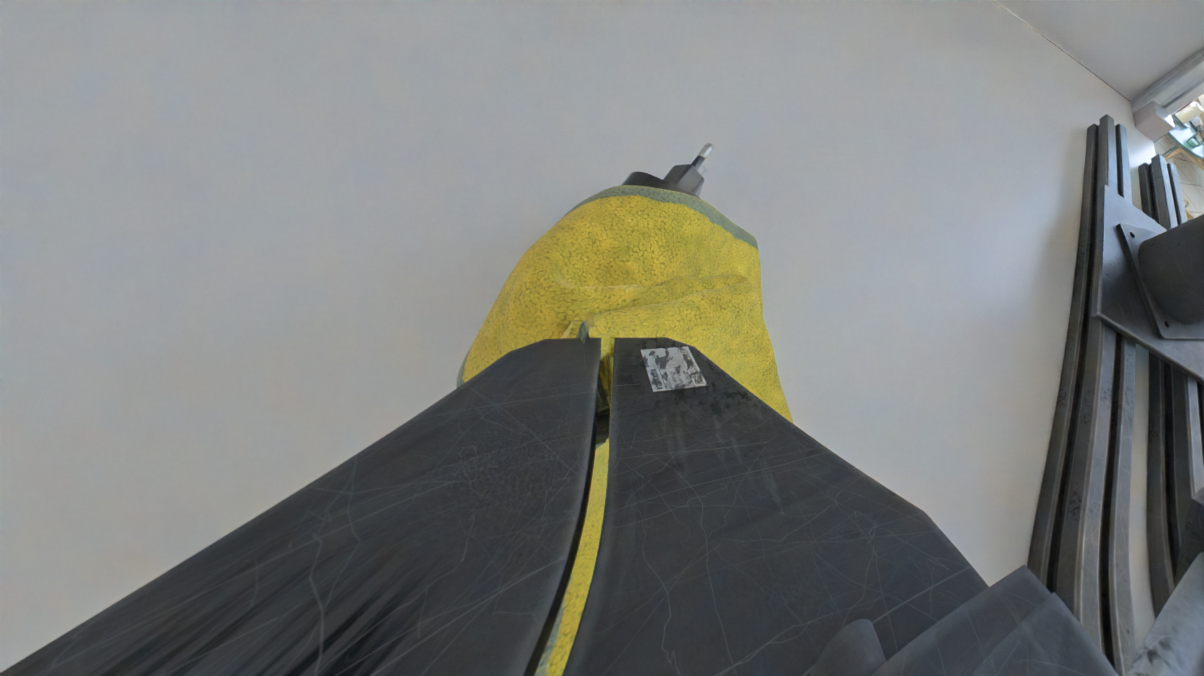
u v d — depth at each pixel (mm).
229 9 141
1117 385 208
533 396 51
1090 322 239
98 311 97
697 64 246
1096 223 320
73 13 128
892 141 288
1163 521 181
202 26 135
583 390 55
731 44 271
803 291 191
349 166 126
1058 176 364
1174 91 527
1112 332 228
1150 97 550
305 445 93
